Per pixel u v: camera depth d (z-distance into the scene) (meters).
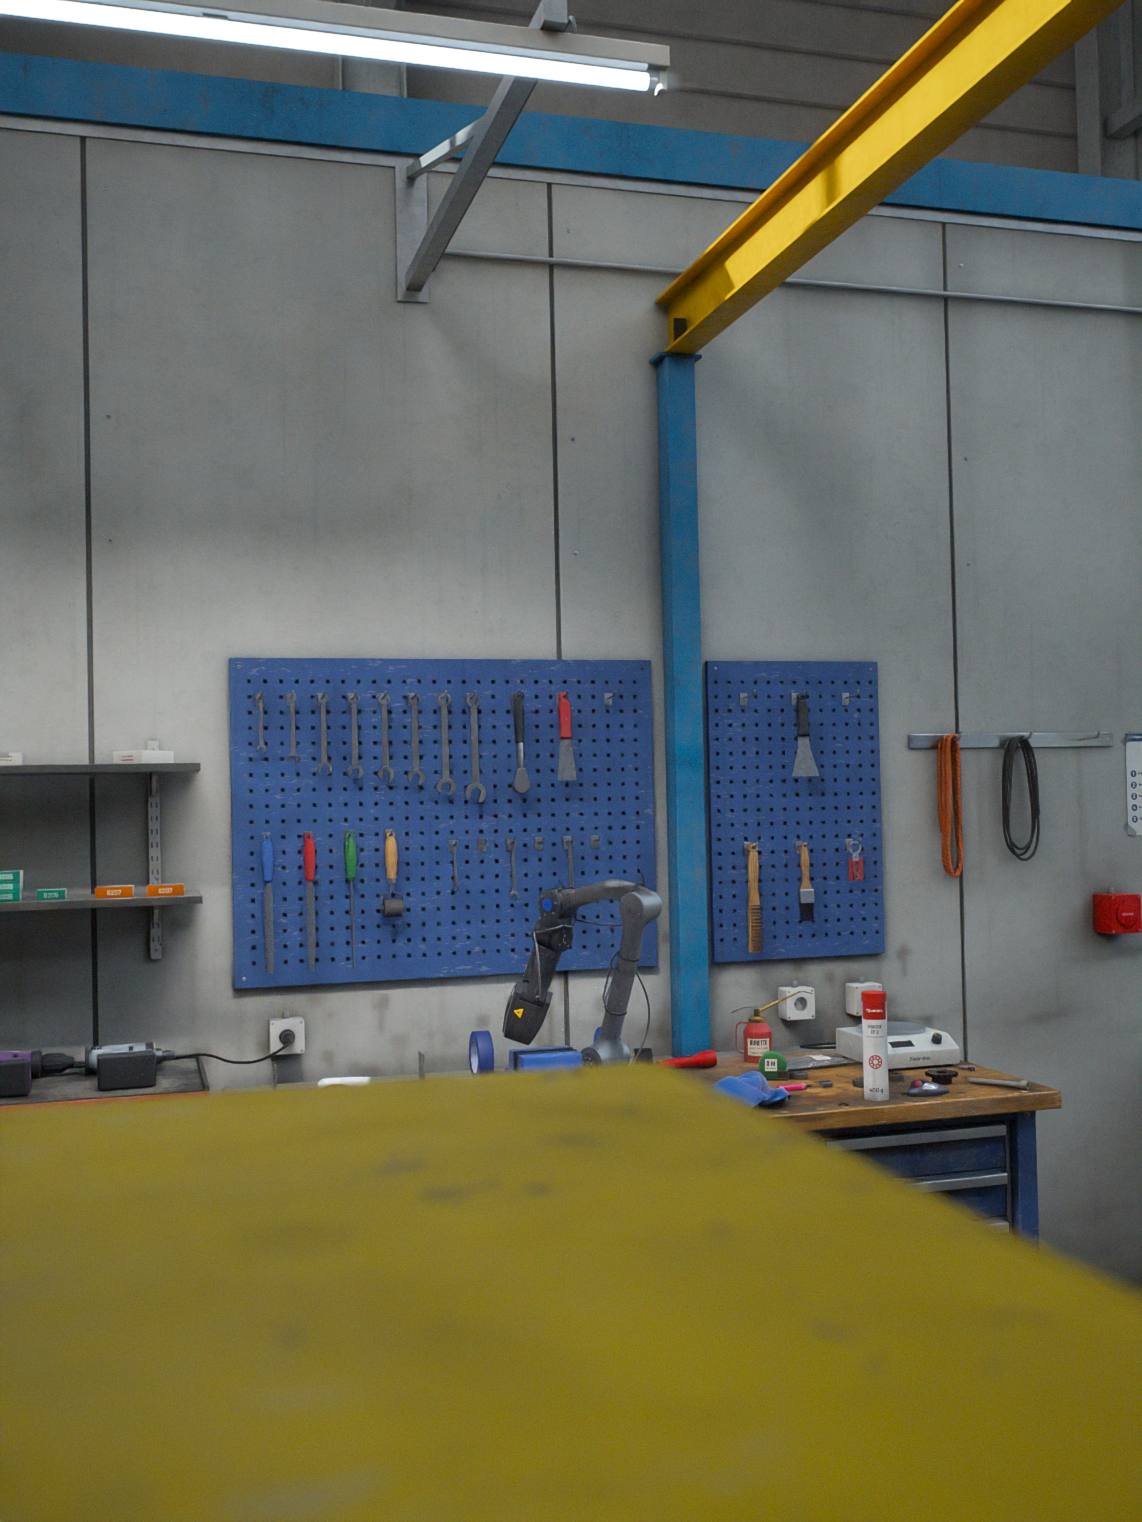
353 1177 0.240
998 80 2.442
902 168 2.778
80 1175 0.245
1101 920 4.269
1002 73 2.418
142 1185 0.238
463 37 2.472
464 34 2.473
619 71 2.568
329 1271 0.192
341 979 3.674
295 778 3.655
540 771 3.831
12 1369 0.161
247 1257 0.199
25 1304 0.182
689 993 3.863
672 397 3.894
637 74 2.577
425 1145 0.261
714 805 3.963
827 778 4.058
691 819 3.878
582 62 2.556
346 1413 0.147
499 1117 0.283
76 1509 0.128
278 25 2.414
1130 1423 0.141
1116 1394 0.148
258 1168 0.247
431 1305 0.178
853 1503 0.126
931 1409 0.145
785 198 3.258
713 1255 0.195
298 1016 3.658
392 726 3.726
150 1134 0.275
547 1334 0.168
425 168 3.594
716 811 3.964
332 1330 0.170
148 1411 0.149
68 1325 0.174
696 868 3.878
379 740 3.716
